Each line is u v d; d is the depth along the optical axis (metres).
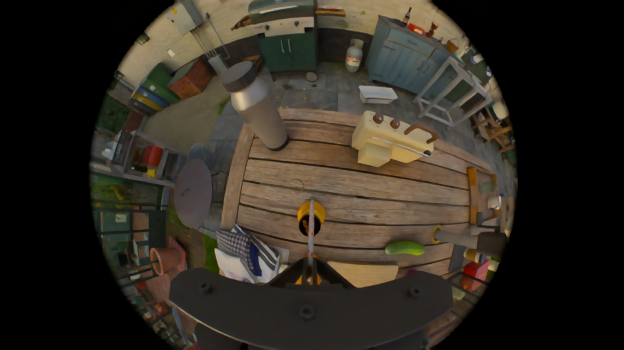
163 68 1.019
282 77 1.442
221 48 1.165
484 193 0.254
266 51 0.952
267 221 0.360
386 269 0.275
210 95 1.567
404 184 0.341
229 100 1.452
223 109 1.421
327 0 0.560
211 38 0.936
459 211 0.282
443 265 0.247
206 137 1.359
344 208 0.348
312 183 0.371
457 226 0.271
